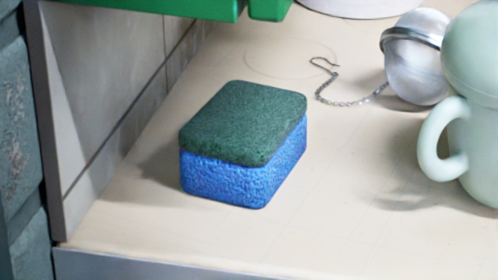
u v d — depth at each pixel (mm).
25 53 390
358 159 513
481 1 464
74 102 425
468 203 483
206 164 459
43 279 430
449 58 445
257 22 665
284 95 501
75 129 429
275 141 461
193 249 433
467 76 435
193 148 457
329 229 454
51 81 399
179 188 476
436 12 554
